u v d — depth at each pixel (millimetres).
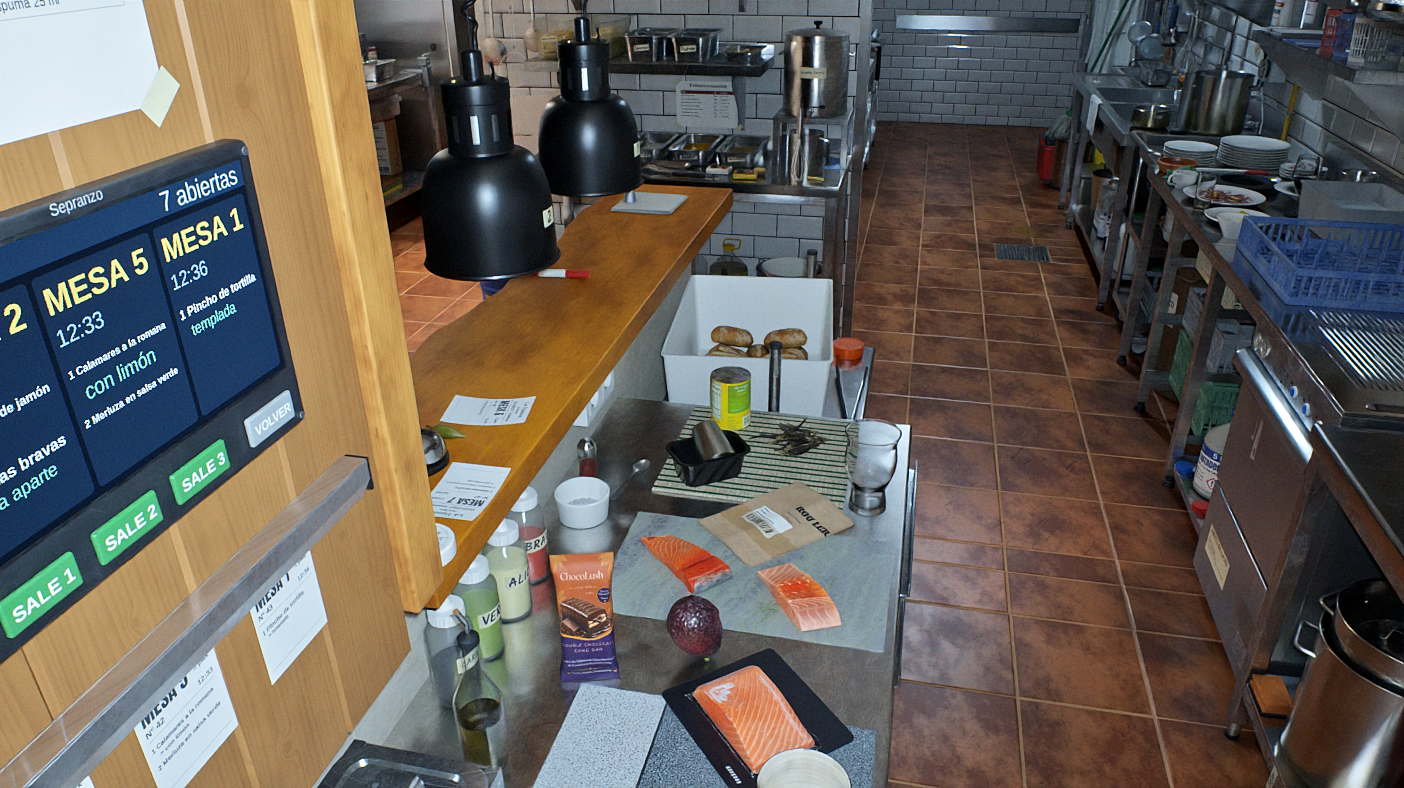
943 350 4347
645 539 1486
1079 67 7314
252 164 687
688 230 2146
